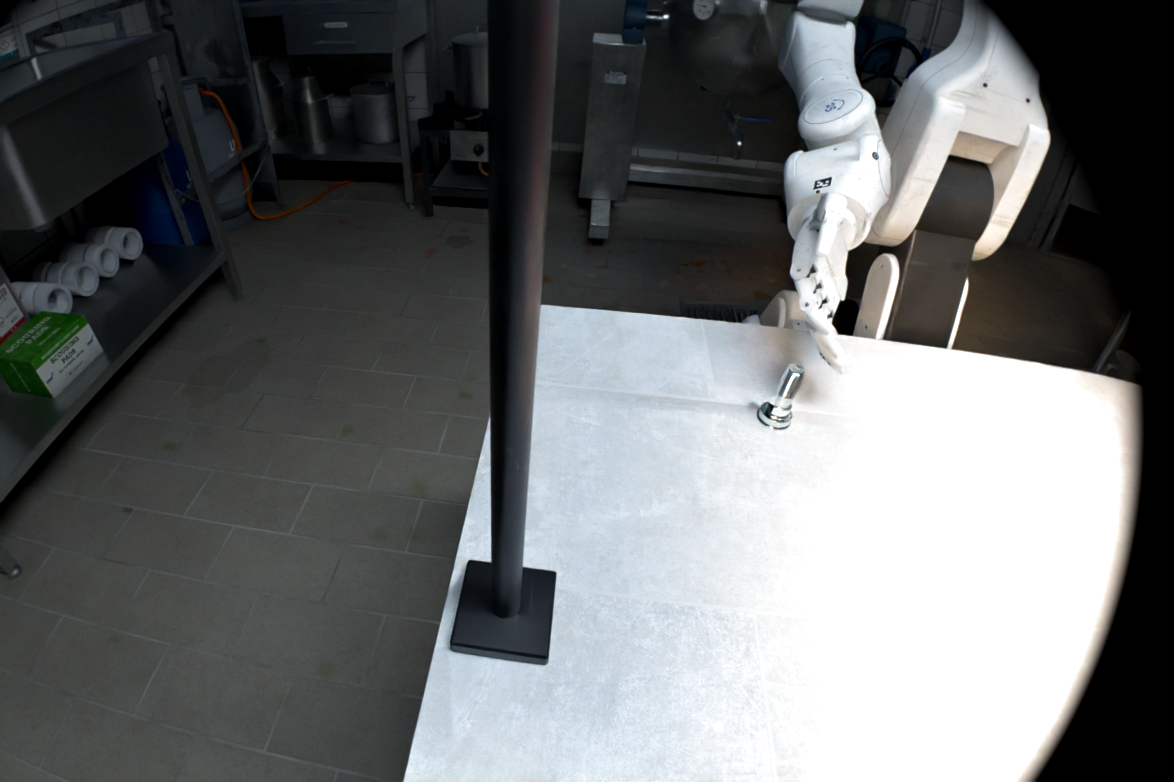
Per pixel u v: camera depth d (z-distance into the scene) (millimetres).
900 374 534
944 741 290
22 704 960
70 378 1348
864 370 538
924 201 727
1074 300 2130
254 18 2519
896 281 798
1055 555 377
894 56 1718
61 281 1590
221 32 2042
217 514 1309
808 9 719
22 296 1497
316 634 1102
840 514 412
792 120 2485
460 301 1979
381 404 1590
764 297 2015
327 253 2231
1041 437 471
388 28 1992
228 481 1382
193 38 2067
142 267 1774
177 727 960
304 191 2699
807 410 495
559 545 393
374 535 1273
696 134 2615
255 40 2595
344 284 2059
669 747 298
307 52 2089
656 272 2135
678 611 357
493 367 206
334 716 988
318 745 951
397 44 2051
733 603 361
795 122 2488
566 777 287
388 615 1136
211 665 1048
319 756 937
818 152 553
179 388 1639
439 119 2231
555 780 286
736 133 1902
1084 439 469
